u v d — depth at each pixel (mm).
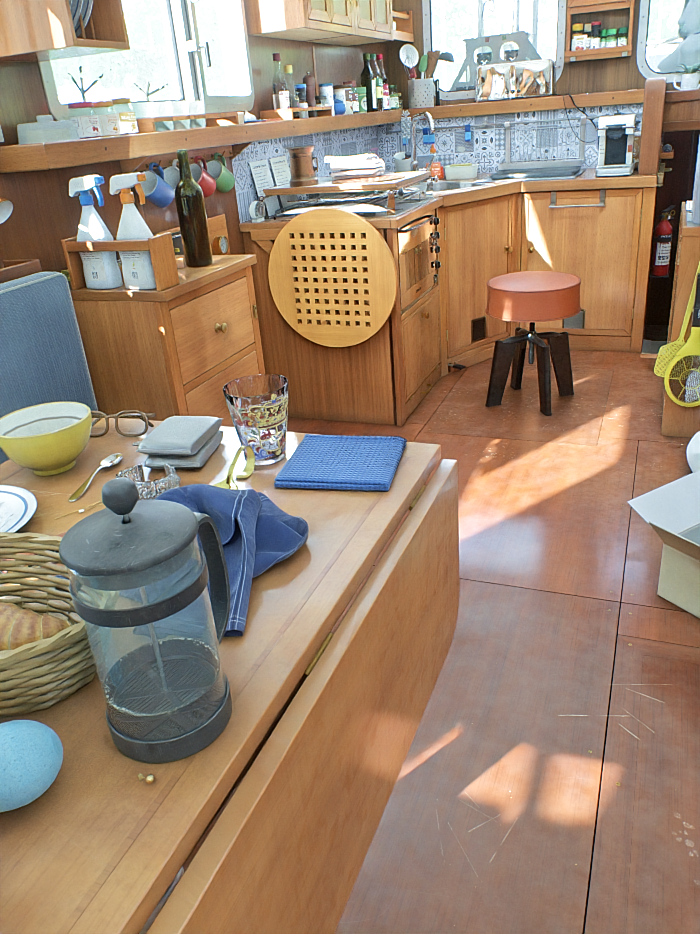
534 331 3007
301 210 2818
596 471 2509
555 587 1937
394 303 2714
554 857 1251
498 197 3415
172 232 2464
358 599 772
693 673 1615
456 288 3404
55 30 1624
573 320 3658
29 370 1671
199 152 2526
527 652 1719
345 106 3462
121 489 509
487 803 1358
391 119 3854
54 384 1744
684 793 1343
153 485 951
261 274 2943
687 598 1790
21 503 949
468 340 3562
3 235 1847
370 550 816
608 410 2978
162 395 1922
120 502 509
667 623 1772
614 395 3118
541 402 2995
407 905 1195
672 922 1137
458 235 3316
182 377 1924
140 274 1810
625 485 2405
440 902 1195
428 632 989
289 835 615
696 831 1273
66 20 1605
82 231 1825
